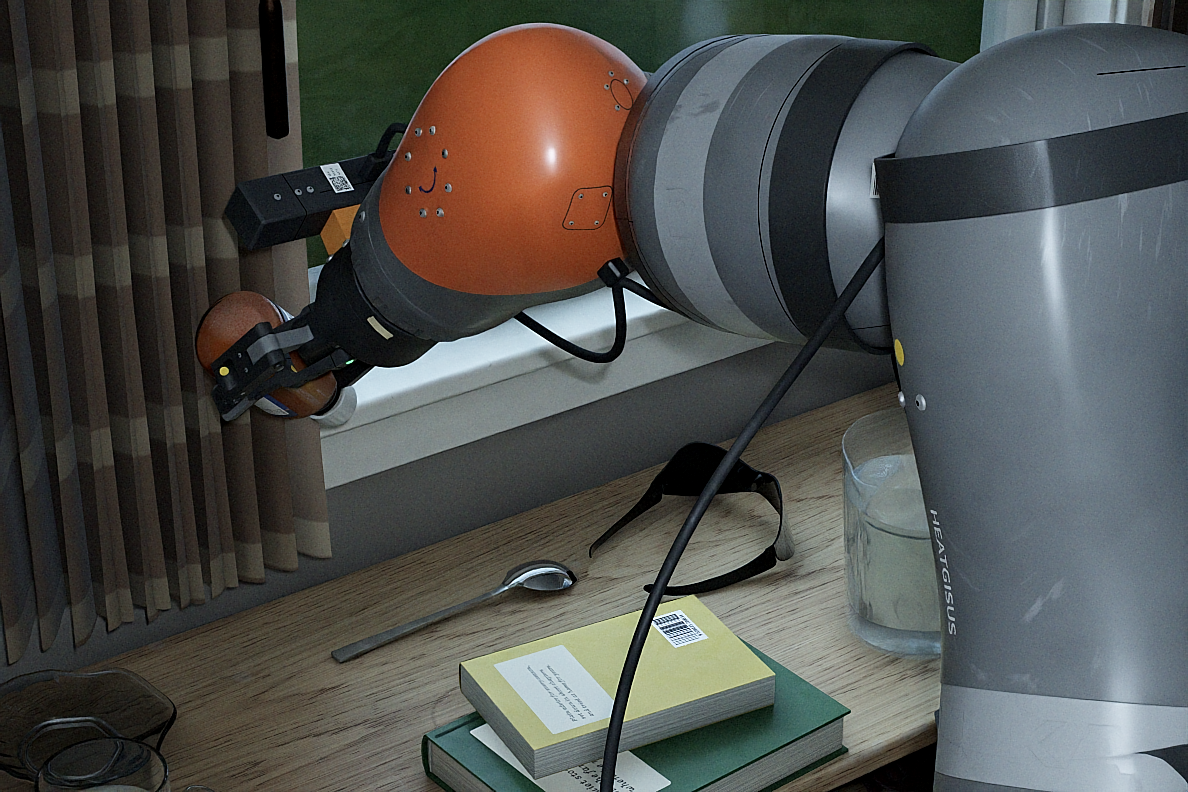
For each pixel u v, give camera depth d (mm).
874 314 1023
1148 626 847
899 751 1650
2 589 1548
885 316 1023
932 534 904
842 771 1622
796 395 2051
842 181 1000
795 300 1027
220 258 1549
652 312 1875
